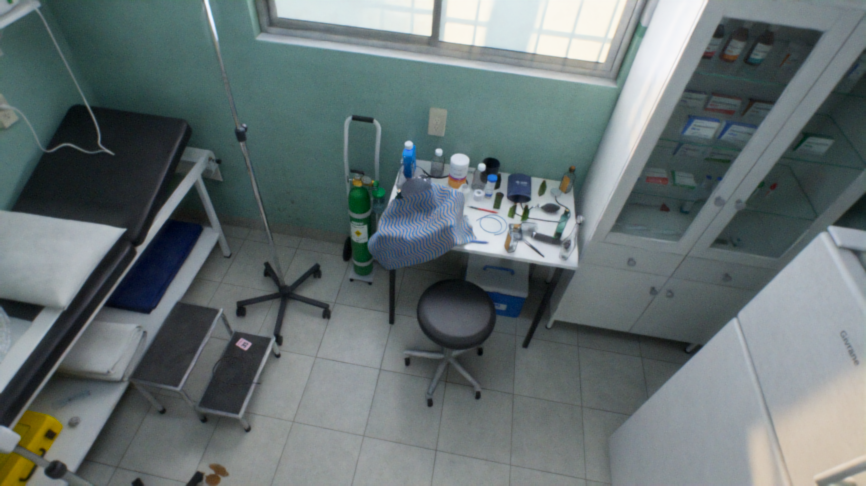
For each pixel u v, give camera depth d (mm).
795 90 1347
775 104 1393
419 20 1873
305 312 2524
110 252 1803
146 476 1947
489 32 1831
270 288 2616
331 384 2262
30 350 1513
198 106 2262
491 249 1895
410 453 2068
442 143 2176
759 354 1203
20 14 1656
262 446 2054
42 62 2009
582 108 1923
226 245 2680
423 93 2000
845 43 1232
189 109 2286
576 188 2233
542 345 2462
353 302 2582
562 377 2346
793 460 1031
